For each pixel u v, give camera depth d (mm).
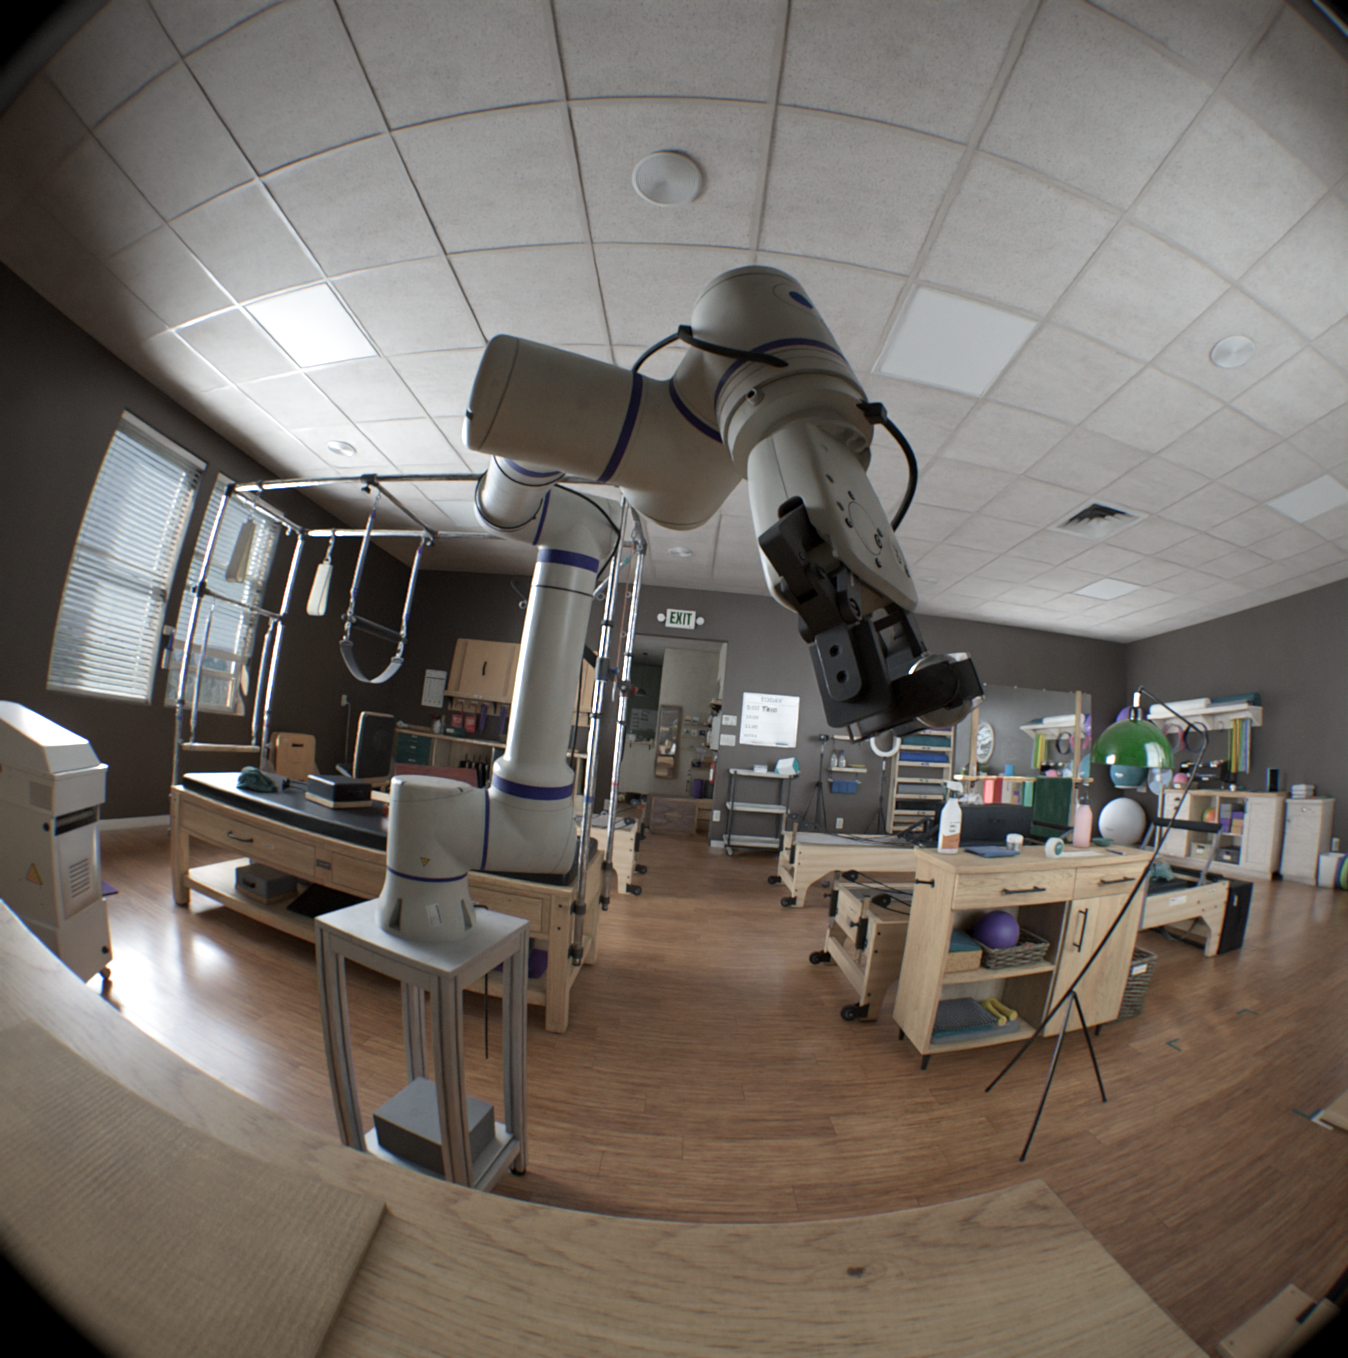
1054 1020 1390
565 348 2199
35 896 620
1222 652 4244
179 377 1969
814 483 245
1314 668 2921
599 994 1950
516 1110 873
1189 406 1716
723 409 311
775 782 5720
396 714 5754
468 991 1759
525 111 984
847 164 1142
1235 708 3750
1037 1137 928
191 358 1842
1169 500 2553
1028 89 703
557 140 1109
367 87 769
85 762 904
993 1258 123
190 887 1607
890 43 697
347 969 1649
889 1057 1519
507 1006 921
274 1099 799
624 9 668
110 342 1461
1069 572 4082
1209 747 4319
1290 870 2675
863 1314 105
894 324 1829
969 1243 138
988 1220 151
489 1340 80
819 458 253
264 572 3545
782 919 3213
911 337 1890
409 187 1208
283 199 1101
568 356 360
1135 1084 1028
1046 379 1920
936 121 912
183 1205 75
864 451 302
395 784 839
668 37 762
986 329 1732
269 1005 1204
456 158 1127
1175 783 4433
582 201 1366
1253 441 1718
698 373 352
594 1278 128
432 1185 167
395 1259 109
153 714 2394
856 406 288
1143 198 878
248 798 1711
